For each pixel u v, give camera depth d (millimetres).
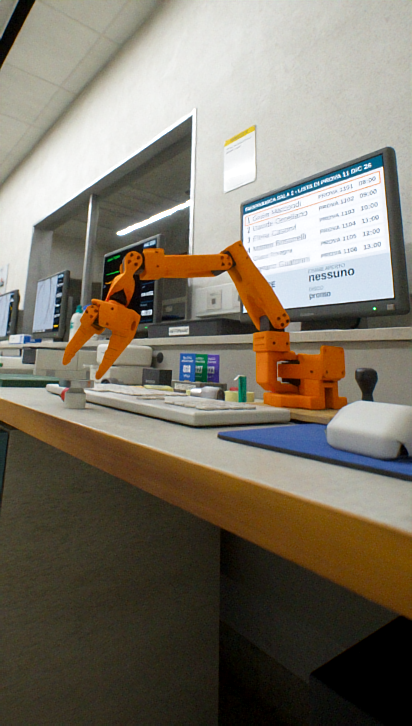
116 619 744
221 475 242
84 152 2675
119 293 567
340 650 912
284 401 543
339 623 803
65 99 3005
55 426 441
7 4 2217
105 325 542
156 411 463
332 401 553
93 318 549
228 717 973
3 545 655
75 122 2915
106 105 2513
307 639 975
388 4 1085
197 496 255
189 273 613
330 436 313
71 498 731
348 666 394
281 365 600
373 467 254
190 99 1775
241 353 947
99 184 2463
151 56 2140
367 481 234
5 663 631
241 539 1023
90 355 1385
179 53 1915
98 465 356
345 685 369
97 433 367
